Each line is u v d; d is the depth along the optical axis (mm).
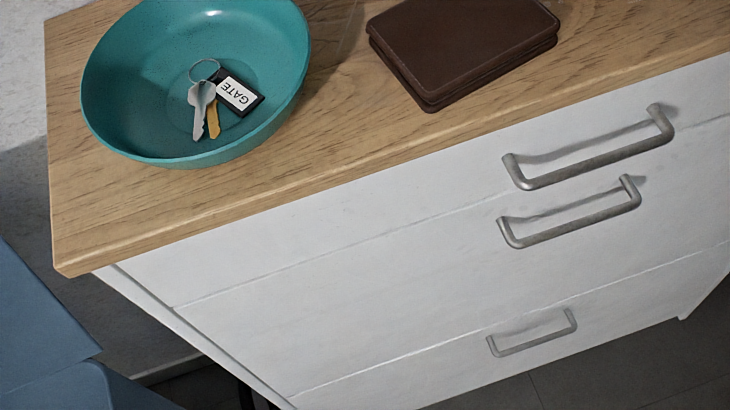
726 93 526
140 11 471
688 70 476
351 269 598
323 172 428
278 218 480
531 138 492
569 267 787
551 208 618
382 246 576
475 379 1173
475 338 935
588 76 432
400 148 429
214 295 558
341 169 428
